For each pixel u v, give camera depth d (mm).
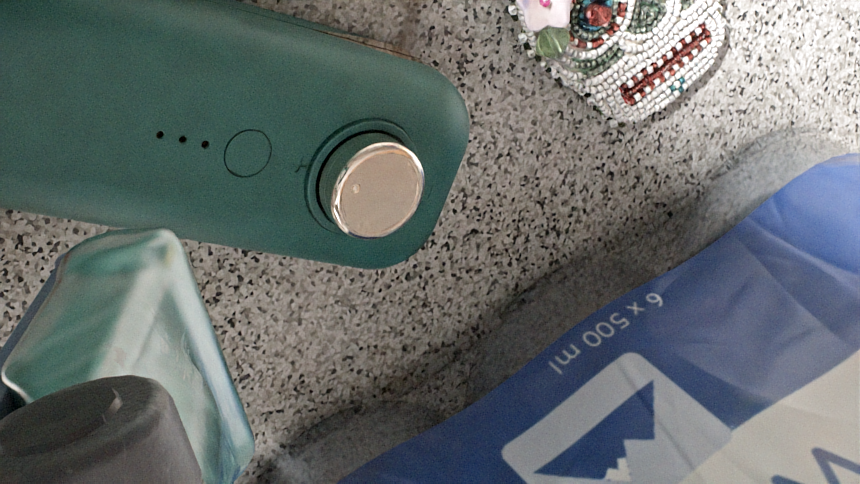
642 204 362
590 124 343
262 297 317
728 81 359
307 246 284
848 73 380
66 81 243
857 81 383
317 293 324
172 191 262
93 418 93
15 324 290
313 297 324
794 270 328
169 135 257
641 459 298
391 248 293
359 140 273
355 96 274
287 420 335
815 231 333
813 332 312
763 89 366
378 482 313
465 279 344
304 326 326
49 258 287
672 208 368
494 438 317
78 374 108
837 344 307
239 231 274
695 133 361
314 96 269
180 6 256
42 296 129
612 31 324
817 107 379
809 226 335
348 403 342
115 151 253
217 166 264
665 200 366
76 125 247
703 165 367
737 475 285
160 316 126
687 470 291
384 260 295
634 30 327
